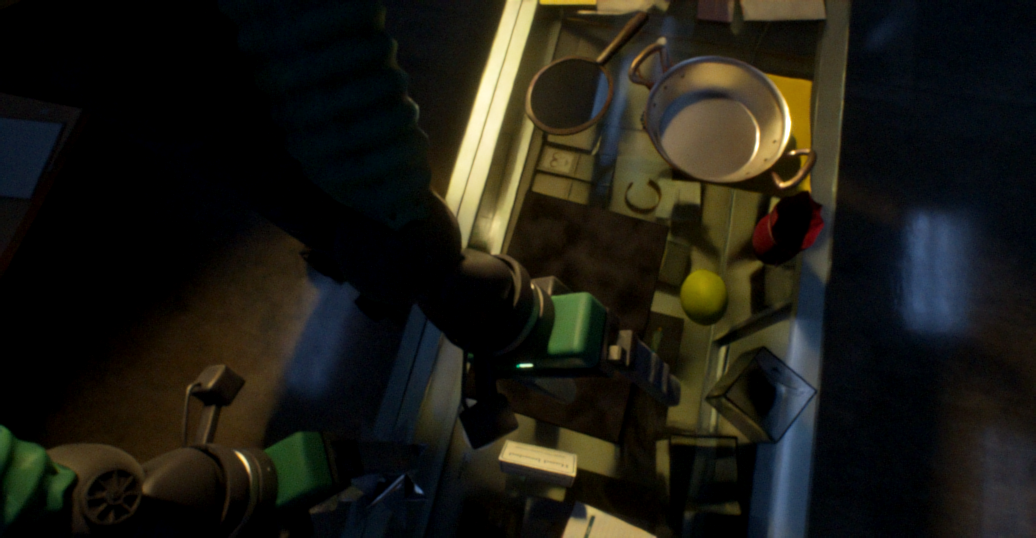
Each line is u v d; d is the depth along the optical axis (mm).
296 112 229
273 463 381
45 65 524
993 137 1751
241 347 1674
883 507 1445
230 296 1727
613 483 1035
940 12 1906
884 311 1602
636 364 373
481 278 298
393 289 273
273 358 1658
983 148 1741
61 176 1677
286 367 1648
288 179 744
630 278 692
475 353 327
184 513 303
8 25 472
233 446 1585
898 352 1564
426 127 1875
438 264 279
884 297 1614
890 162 1744
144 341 1697
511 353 343
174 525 303
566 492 1035
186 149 678
